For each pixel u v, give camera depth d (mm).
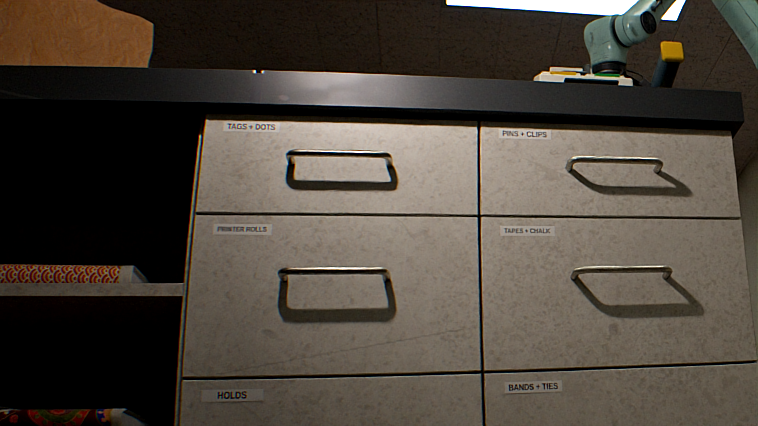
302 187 1155
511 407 1148
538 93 1290
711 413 1231
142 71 1112
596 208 1281
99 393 1361
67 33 1274
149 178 1312
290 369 1074
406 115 1239
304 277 1118
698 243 1313
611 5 4370
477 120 1279
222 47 4247
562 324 1208
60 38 1262
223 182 1123
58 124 1119
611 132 1330
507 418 1141
